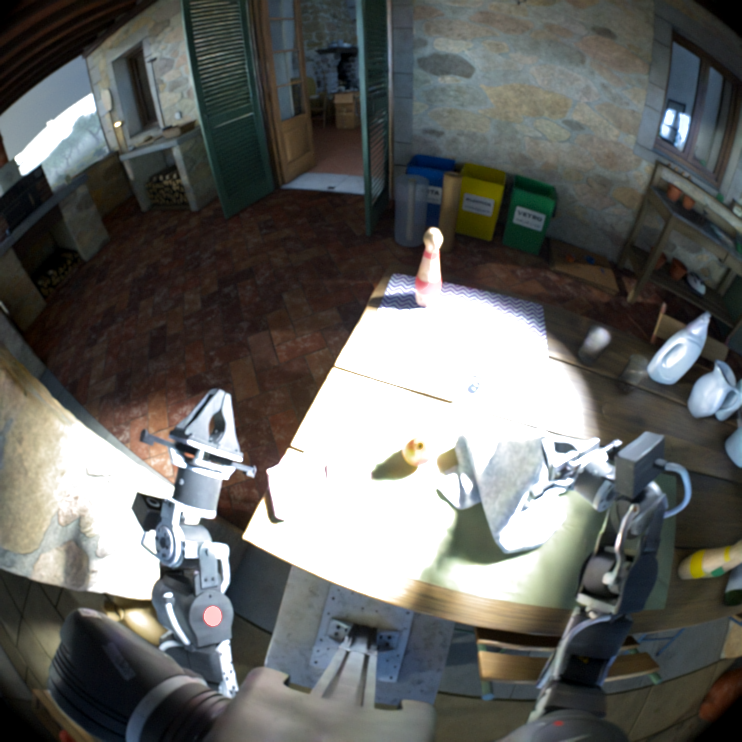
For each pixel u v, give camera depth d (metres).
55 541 0.331
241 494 1.302
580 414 0.657
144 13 1.369
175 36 1.725
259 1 1.494
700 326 0.518
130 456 1.385
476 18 1.268
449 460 0.616
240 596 1.021
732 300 1.600
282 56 2.254
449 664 0.834
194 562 0.284
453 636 0.912
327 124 5.217
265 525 0.545
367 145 1.836
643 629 0.318
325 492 0.583
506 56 1.450
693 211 1.421
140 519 0.310
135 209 3.473
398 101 2.063
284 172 3.105
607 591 0.228
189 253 2.496
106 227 3.283
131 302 2.156
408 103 2.052
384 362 0.763
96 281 2.437
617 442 0.380
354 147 4.030
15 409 0.267
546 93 1.549
